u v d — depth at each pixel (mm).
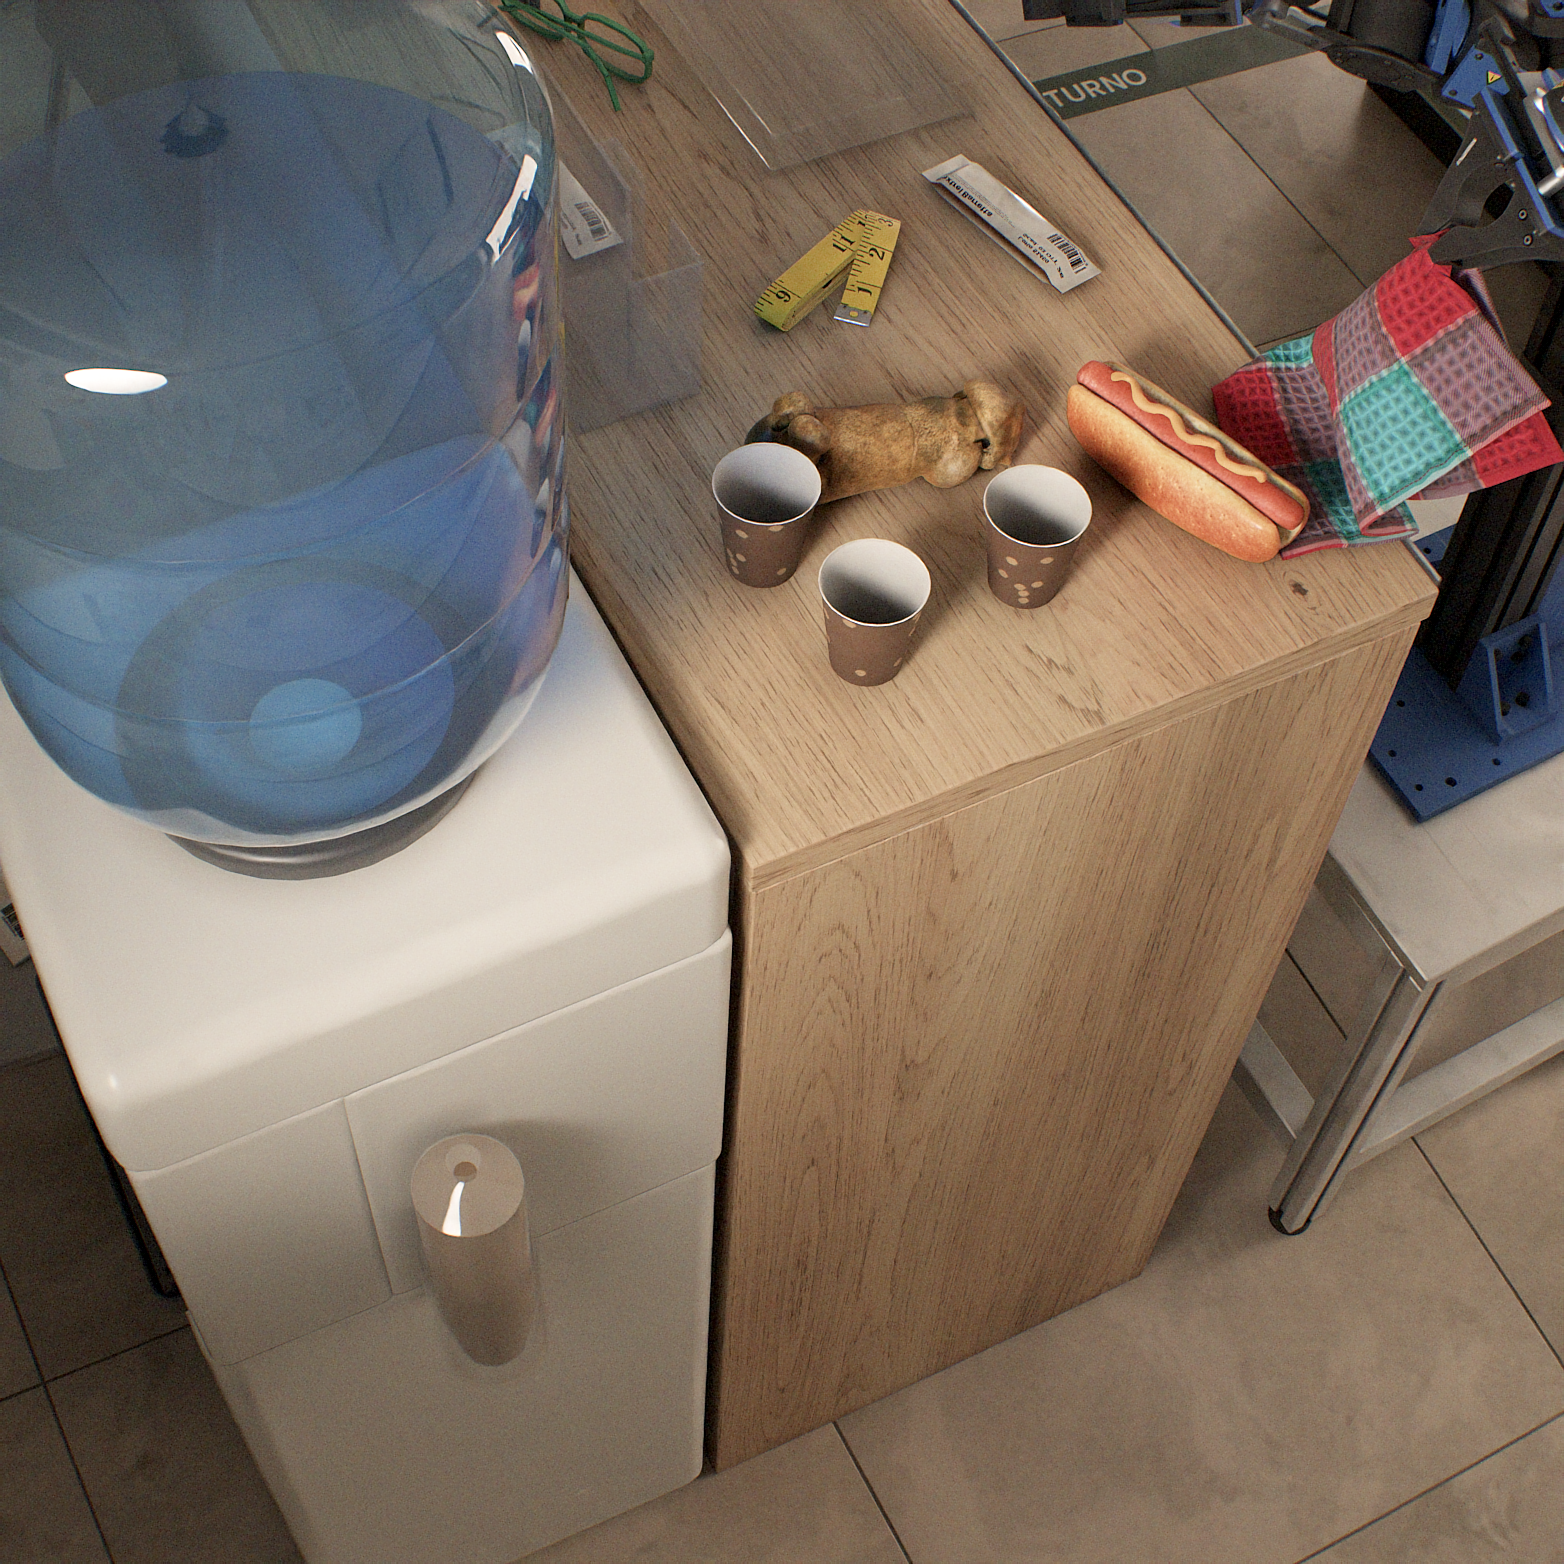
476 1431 1603
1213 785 1348
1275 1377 2028
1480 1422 2009
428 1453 1595
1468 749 1814
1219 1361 2035
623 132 1470
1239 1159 2145
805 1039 1358
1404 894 1749
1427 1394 2023
